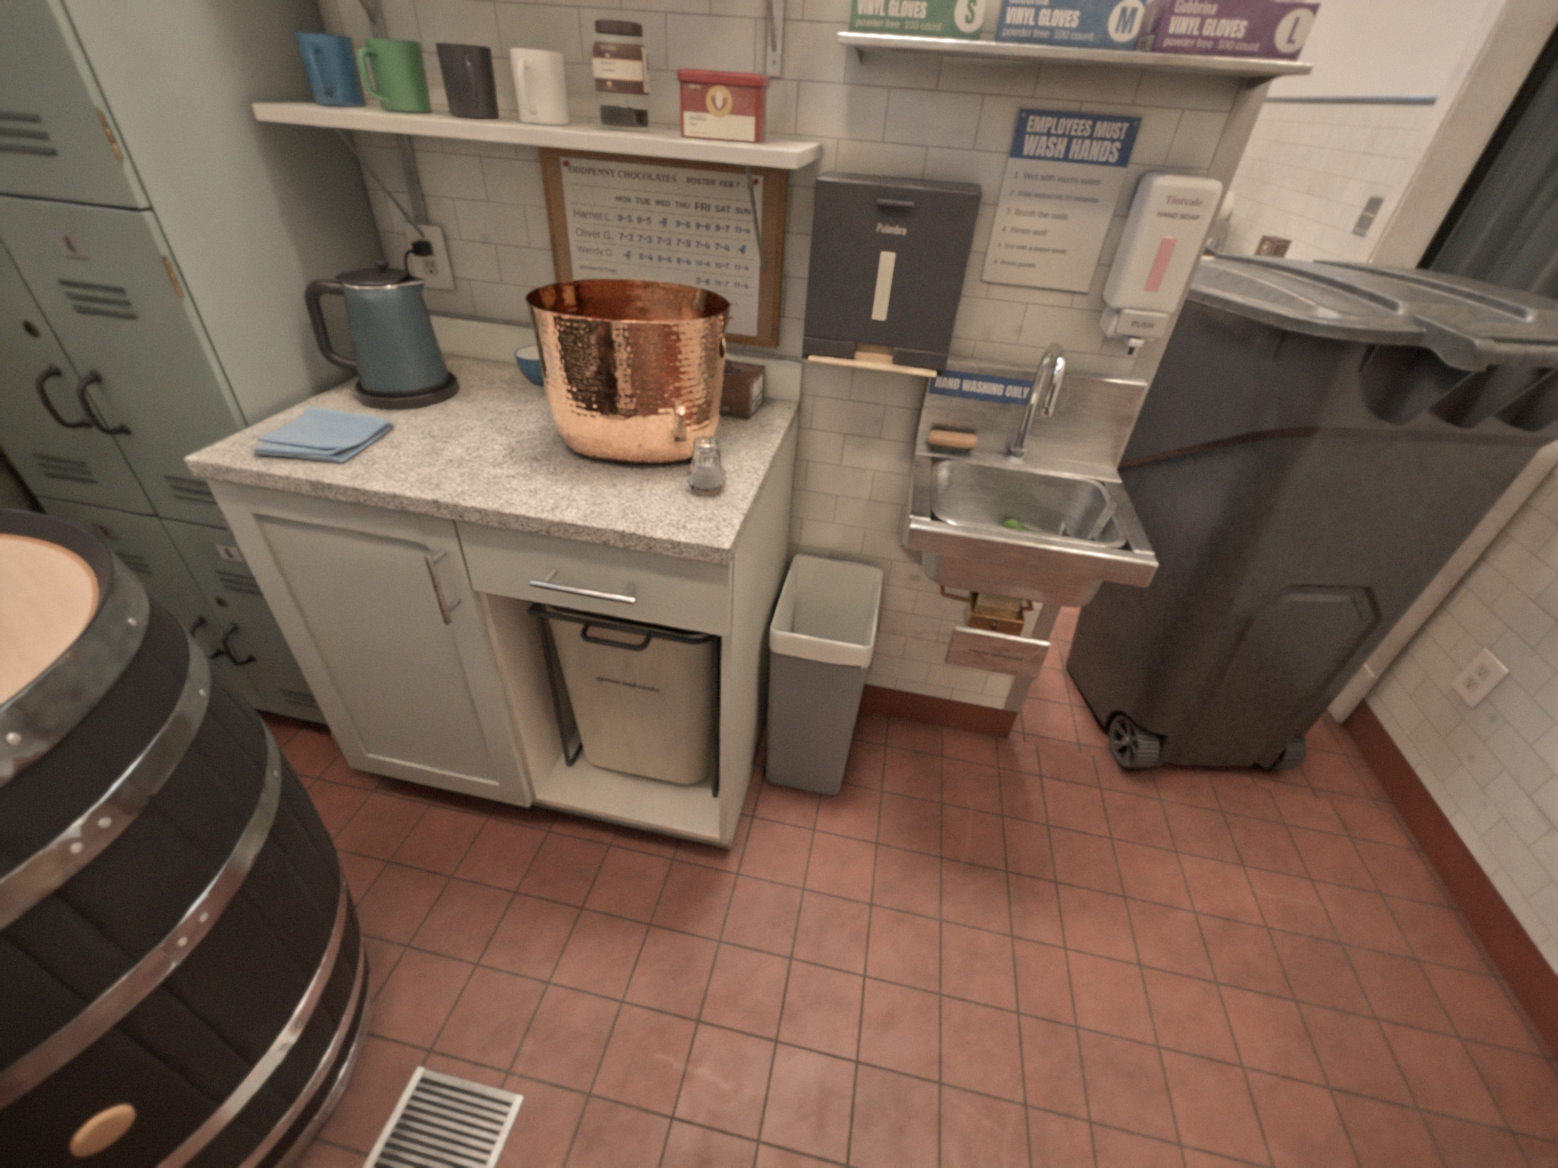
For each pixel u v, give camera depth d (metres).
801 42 1.085
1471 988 1.410
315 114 1.072
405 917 1.394
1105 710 1.890
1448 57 2.043
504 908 1.421
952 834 1.630
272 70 1.127
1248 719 1.690
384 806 1.597
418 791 1.636
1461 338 1.052
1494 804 1.516
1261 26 0.876
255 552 1.189
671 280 1.325
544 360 1.043
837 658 1.405
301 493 1.064
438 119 1.048
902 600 1.683
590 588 1.078
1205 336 1.426
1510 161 2.024
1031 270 1.202
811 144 1.108
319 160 1.242
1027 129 1.088
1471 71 1.937
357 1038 1.175
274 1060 0.926
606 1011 1.277
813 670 1.444
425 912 1.405
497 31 1.159
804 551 1.656
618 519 1.002
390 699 1.379
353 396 1.303
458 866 1.489
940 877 1.538
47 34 0.861
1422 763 1.718
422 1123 1.125
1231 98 1.021
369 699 1.394
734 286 1.308
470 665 1.251
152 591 1.501
